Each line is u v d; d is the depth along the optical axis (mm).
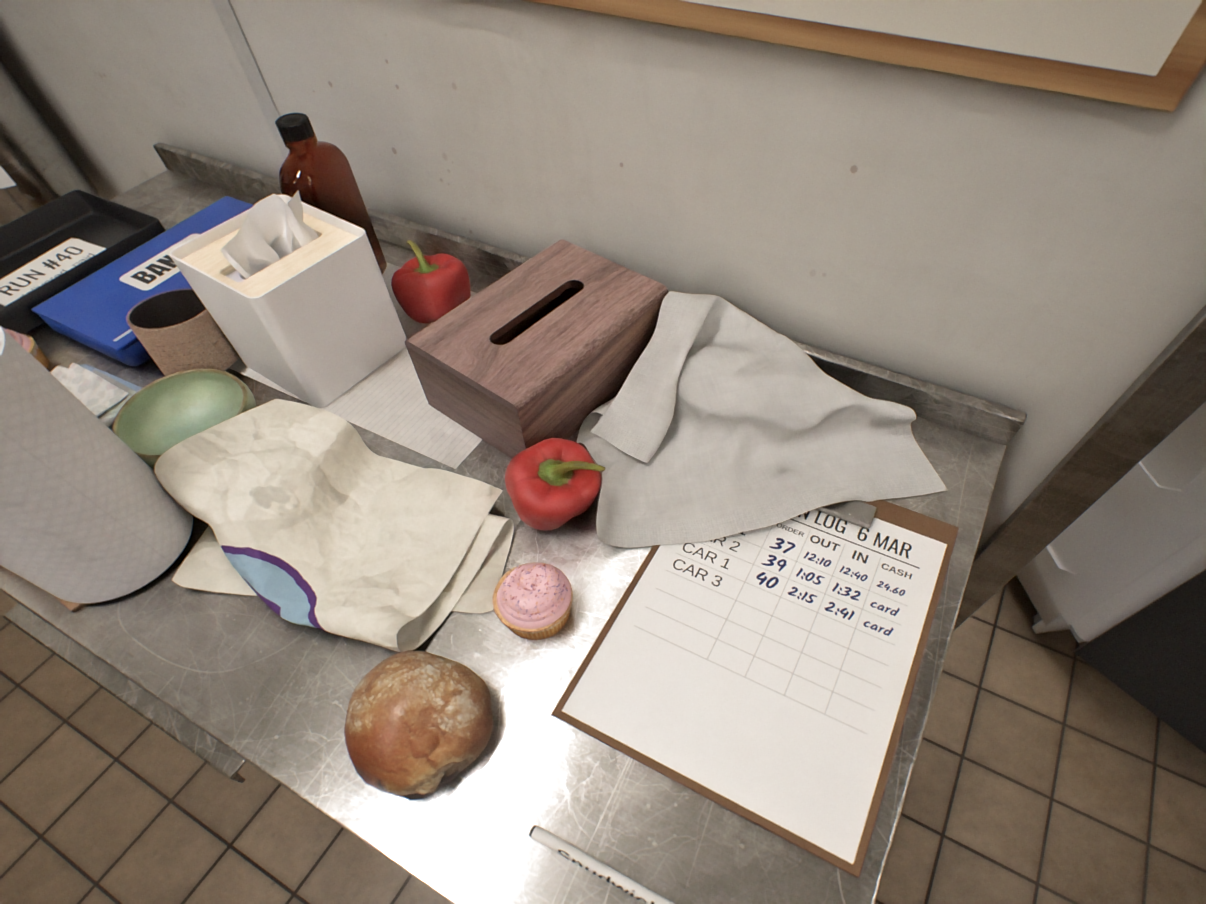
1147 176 455
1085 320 549
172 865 1201
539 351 604
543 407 597
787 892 426
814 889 427
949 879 1164
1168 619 1106
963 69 449
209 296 635
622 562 578
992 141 484
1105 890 1150
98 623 552
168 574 579
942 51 447
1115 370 568
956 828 1213
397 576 555
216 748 548
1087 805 1232
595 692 505
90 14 870
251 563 539
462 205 804
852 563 569
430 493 596
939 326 617
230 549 543
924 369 661
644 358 656
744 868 435
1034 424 648
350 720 456
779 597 550
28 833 1238
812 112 529
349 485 609
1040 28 414
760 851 440
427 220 856
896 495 613
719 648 524
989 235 534
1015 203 507
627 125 616
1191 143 430
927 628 532
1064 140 462
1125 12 390
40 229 895
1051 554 1344
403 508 591
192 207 950
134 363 737
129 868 1200
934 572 562
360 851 1209
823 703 496
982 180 506
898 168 529
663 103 583
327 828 1233
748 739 481
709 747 478
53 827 1244
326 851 1210
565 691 506
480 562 570
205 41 804
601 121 626
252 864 1200
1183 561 1047
